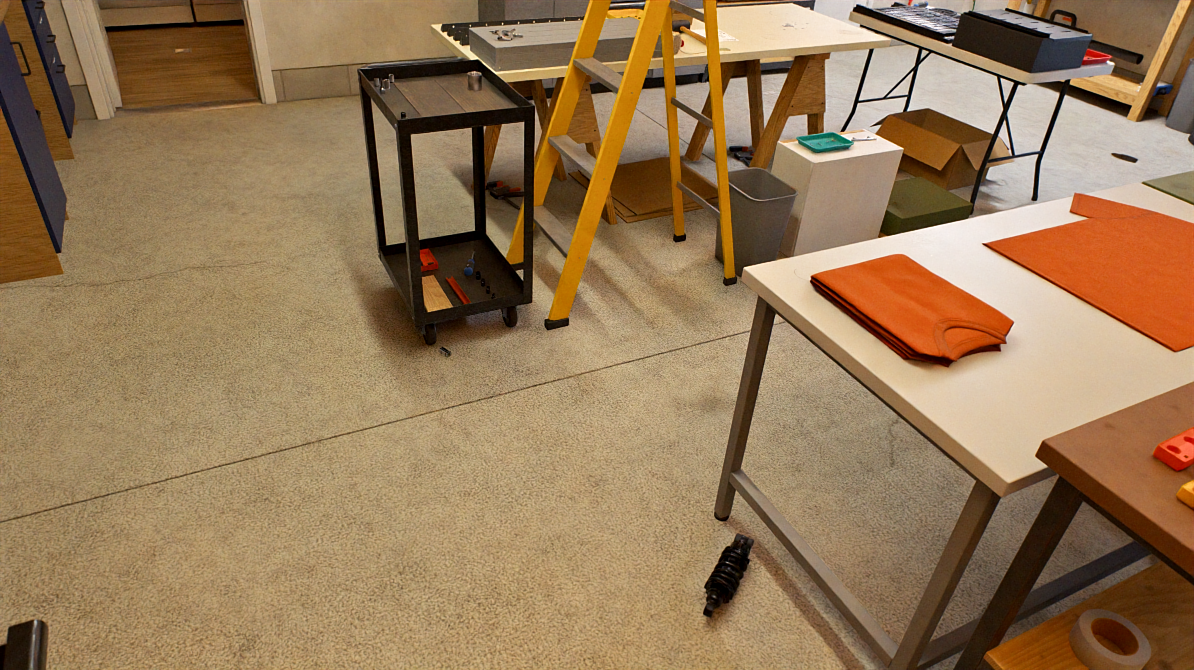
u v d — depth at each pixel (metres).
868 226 3.639
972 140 4.391
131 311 2.927
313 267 3.256
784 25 3.888
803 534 2.214
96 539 2.068
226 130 4.418
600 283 3.275
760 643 1.921
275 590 1.970
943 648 1.712
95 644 1.824
